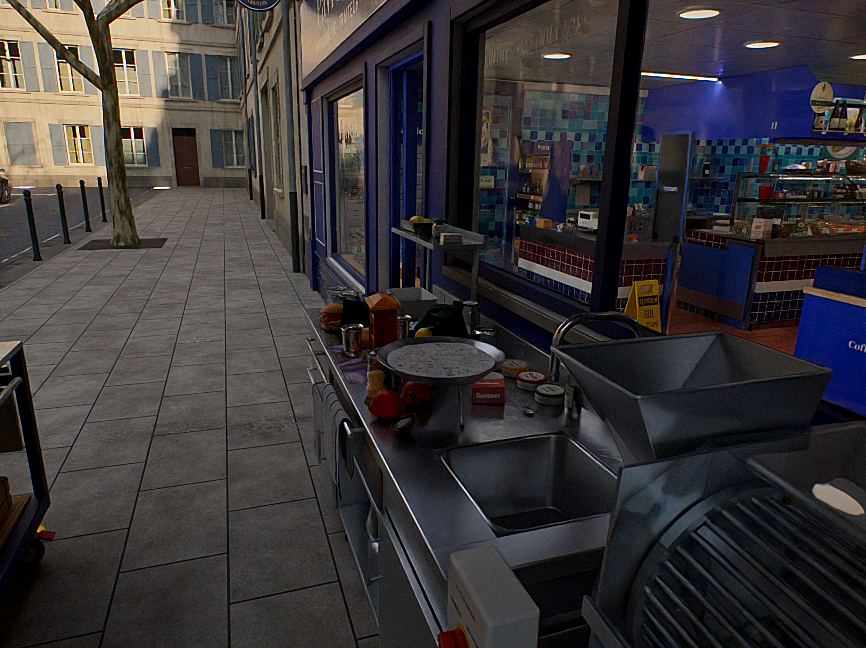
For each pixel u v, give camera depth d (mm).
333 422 1682
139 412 3640
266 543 2436
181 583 2199
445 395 1743
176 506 2678
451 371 1493
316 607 2096
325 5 4859
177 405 3753
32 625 1989
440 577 1018
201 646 1919
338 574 2264
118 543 2416
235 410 3698
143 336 5151
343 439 1742
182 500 2725
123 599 2114
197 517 2600
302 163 7508
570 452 1482
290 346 4966
